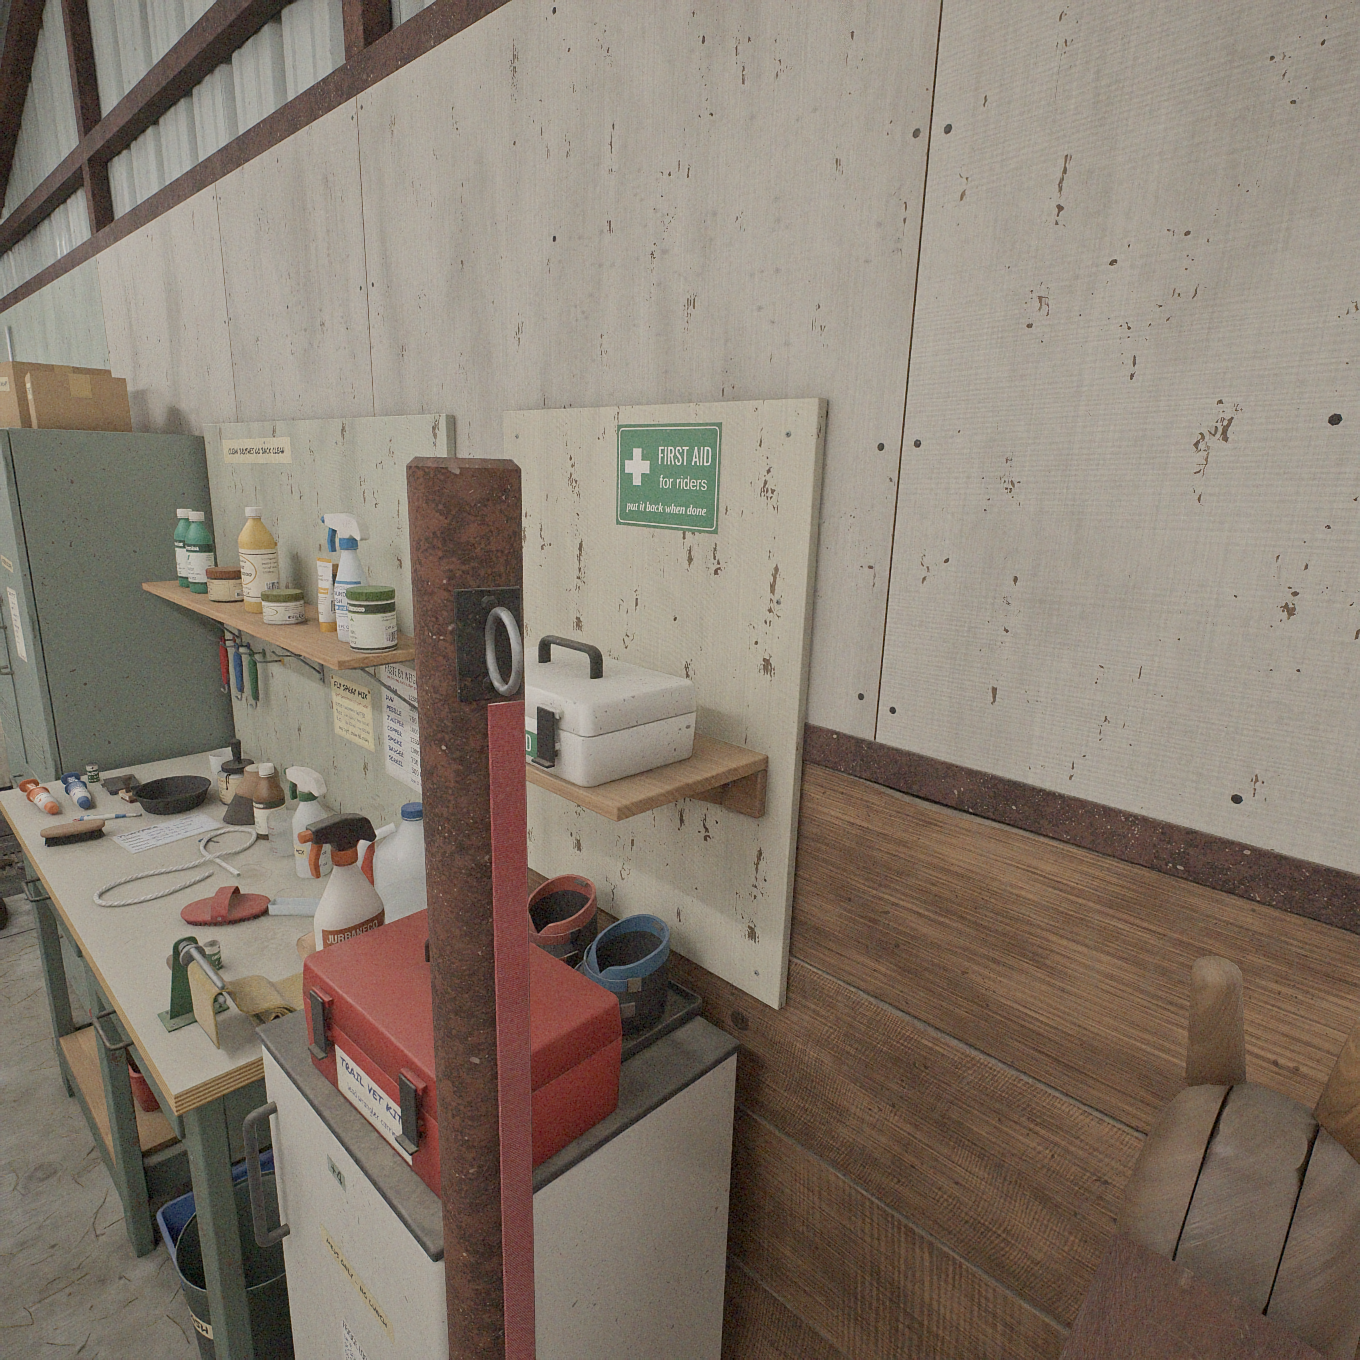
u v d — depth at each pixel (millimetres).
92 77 2822
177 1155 1993
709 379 1097
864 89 889
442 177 1441
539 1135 947
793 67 943
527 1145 637
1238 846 750
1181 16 689
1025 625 857
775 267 1000
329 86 1656
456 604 545
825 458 993
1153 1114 845
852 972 1086
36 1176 2136
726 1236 1259
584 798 955
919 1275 1083
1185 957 801
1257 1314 312
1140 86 716
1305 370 668
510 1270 656
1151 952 822
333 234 1738
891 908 1028
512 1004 602
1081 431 791
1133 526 773
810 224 958
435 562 550
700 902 1237
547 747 979
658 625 1208
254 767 2094
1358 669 674
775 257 998
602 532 1262
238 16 1895
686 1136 1133
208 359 2346
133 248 2652
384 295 1634
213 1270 1336
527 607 1427
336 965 1061
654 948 1256
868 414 944
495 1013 636
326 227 1755
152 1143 1995
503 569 563
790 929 1143
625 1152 1045
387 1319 988
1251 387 695
